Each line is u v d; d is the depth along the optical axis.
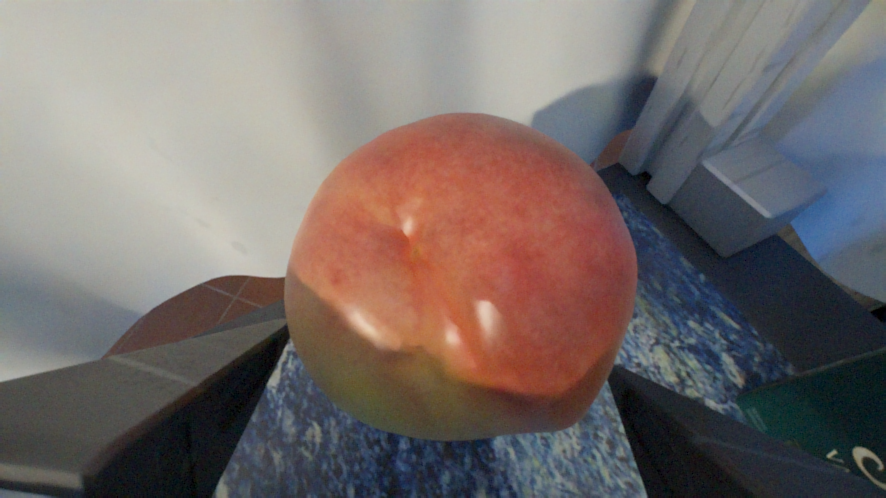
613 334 0.068
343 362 0.071
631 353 0.171
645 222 0.208
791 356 0.167
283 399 0.172
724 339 0.172
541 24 0.151
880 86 0.156
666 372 0.166
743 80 0.151
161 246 0.178
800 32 0.134
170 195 0.151
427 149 0.070
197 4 0.098
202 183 0.143
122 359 0.066
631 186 0.223
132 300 0.191
